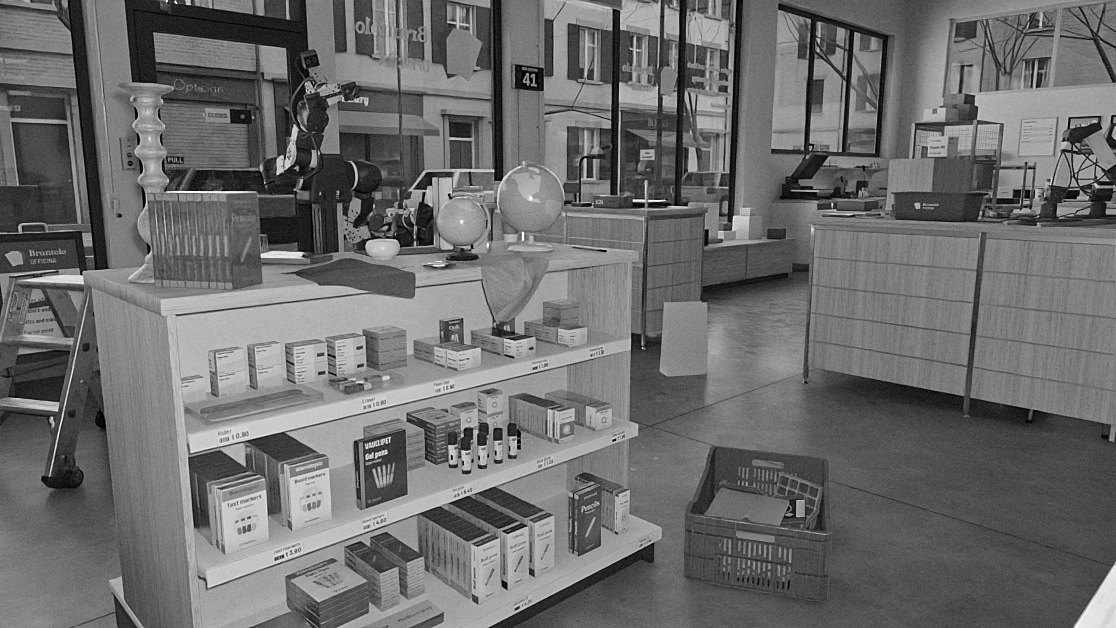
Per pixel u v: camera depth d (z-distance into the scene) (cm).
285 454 164.0
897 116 1196.2
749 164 926.7
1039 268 342.9
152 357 147.5
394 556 192.7
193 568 147.1
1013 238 349.1
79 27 445.6
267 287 150.4
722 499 253.1
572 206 560.5
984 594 215.2
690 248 542.3
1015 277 350.3
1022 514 266.2
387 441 172.4
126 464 172.2
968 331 367.7
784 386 428.5
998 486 290.3
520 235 598.8
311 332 185.8
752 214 870.2
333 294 158.6
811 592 210.9
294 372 176.0
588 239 545.4
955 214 368.3
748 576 218.6
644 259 509.6
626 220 517.3
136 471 166.5
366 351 192.1
